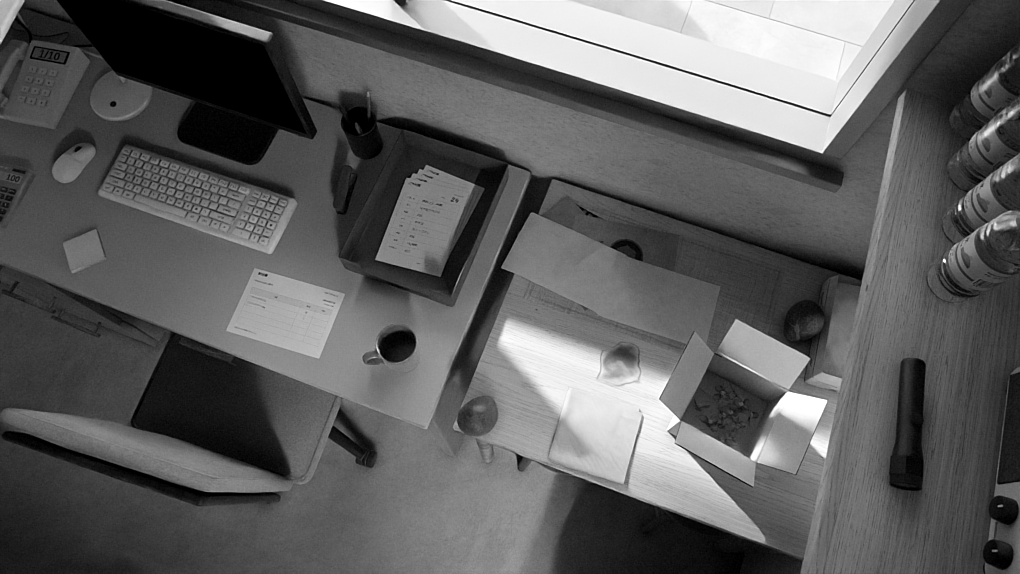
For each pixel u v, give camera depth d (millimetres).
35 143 1606
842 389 831
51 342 2180
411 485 2031
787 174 1217
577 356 1429
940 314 851
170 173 1551
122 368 2152
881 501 772
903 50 933
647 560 1960
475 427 1301
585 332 1447
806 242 1457
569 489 2029
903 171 923
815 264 1522
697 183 1407
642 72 1238
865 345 836
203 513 2000
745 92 1224
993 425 802
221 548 1966
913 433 770
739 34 2621
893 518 765
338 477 2038
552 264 1496
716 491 1334
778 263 1504
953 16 859
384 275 1488
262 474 1423
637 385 1408
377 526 1990
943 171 923
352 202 1553
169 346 1710
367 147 1547
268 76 1305
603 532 1987
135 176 1556
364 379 1410
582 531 1988
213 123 1609
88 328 2197
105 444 1188
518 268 1496
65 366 2153
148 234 1523
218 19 1222
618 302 1467
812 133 1195
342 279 1487
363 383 1407
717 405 1388
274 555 1961
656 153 1365
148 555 1958
